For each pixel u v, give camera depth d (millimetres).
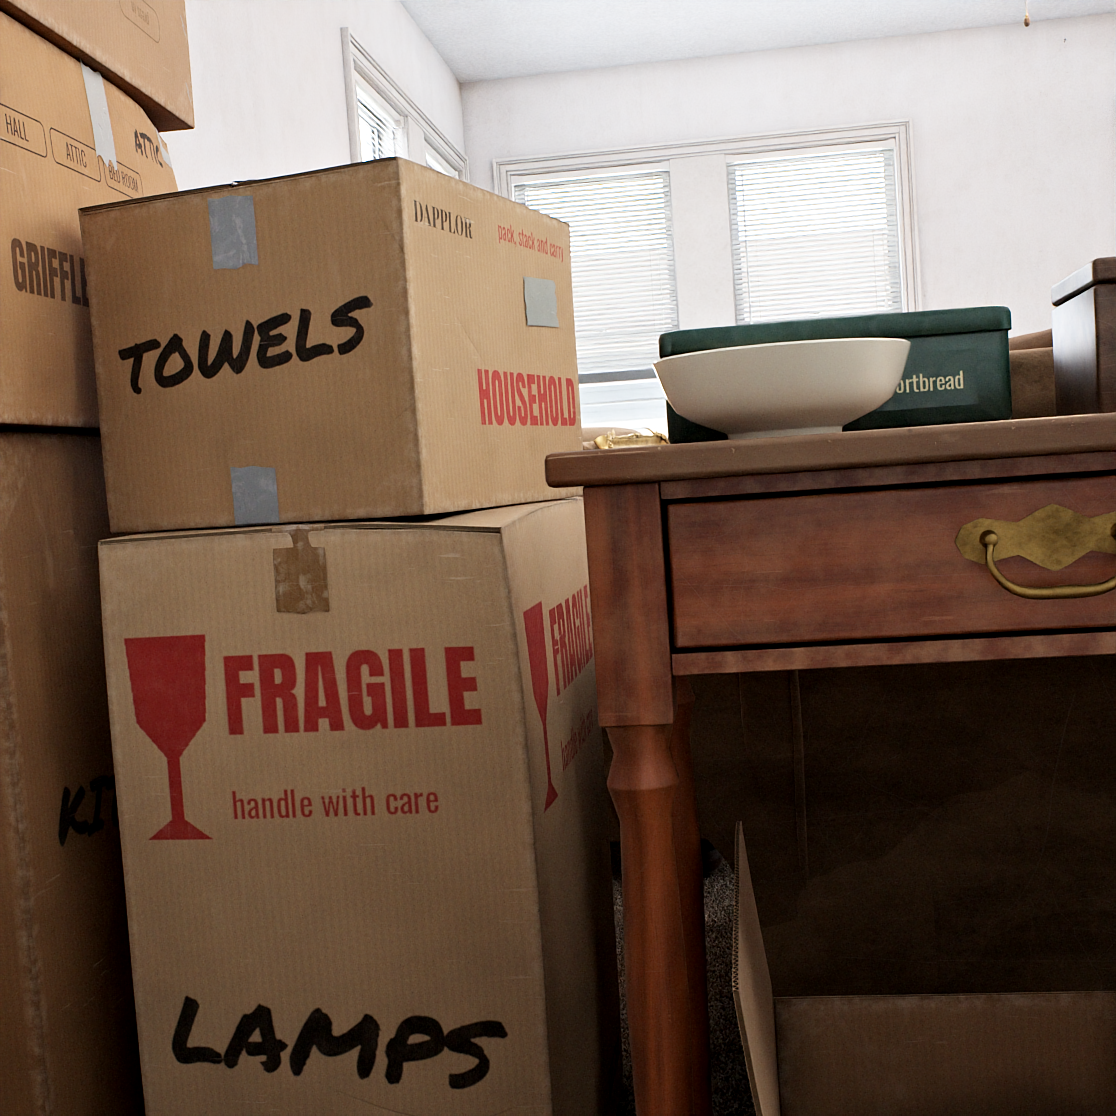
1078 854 1318
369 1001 1216
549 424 1466
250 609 1210
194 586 1218
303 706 1206
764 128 5736
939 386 993
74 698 1313
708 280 5801
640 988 877
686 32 5401
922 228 5686
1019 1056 1197
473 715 1187
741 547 847
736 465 824
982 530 827
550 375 1474
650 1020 876
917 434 809
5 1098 1228
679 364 866
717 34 5454
